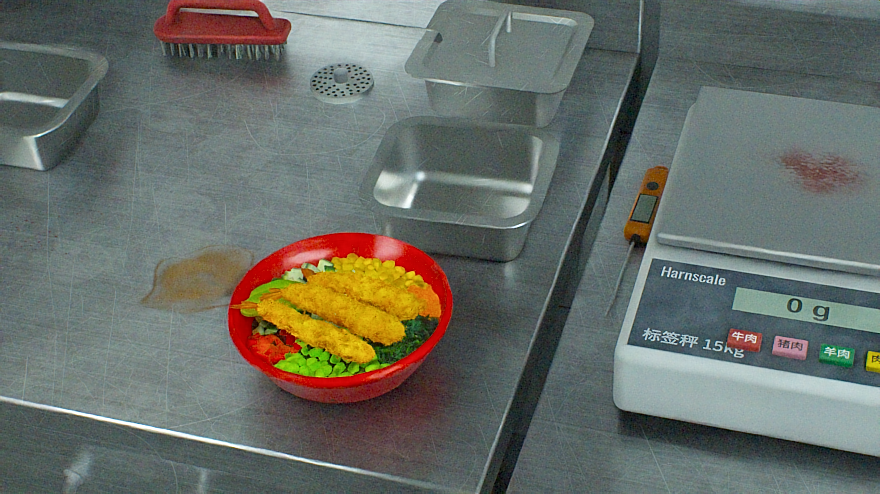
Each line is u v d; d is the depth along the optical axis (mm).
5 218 1484
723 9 1591
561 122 1565
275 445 1228
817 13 1562
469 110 1556
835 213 1263
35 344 1338
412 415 1247
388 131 1456
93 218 1477
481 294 1361
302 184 1504
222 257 1419
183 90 1648
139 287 1392
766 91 1591
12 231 1467
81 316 1365
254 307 1266
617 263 1385
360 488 1216
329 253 1349
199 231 1453
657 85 1610
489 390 1265
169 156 1552
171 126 1595
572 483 1181
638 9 1622
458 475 1193
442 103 1560
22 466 1380
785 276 1232
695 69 1630
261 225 1455
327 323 1247
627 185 1476
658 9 1645
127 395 1282
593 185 1488
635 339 1182
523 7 1621
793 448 1198
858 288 1216
